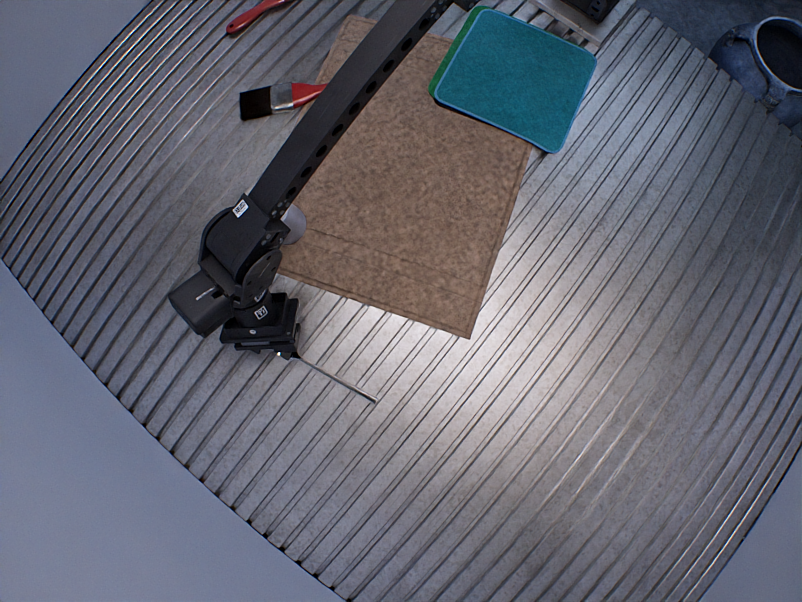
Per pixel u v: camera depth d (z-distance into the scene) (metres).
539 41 0.744
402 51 0.423
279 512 0.680
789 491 0.630
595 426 0.683
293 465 0.699
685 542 0.658
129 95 0.759
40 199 0.749
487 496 0.677
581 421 0.696
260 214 0.464
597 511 0.669
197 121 0.748
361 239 0.715
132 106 0.756
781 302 0.700
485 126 0.730
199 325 0.511
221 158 0.739
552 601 0.656
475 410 0.690
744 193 0.728
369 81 0.423
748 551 0.626
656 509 0.672
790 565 0.538
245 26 0.758
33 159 0.754
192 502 0.619
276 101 0.730
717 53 1.317
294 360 0.715
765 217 0.711
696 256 0.706
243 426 0.706
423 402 0.693
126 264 0.731
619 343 0.695
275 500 0.682
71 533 0.390
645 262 0.709
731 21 1.621
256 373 0.714
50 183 0.749
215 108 0.751
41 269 0.729
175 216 0.731
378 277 0.709
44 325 0.692
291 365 0.714
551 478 0.677
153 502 0.549
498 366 0.696
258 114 0.734
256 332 0.618
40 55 0.662
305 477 0.685
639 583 0.658
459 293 0.704
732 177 0.719
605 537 0.664
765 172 0.719
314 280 0.711
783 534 0.585
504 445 0.684
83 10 0.673
